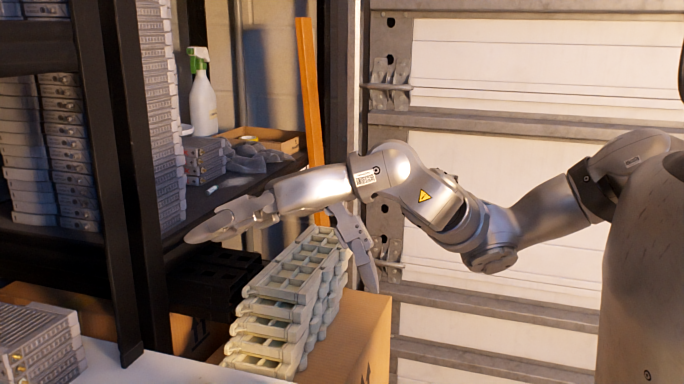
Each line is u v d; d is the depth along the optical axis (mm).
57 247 806
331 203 498
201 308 860
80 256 801
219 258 939
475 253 575
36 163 827
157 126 798
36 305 706
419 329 1620
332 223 1665
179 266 906
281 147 1284
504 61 1313
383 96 1425
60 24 577
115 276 692
